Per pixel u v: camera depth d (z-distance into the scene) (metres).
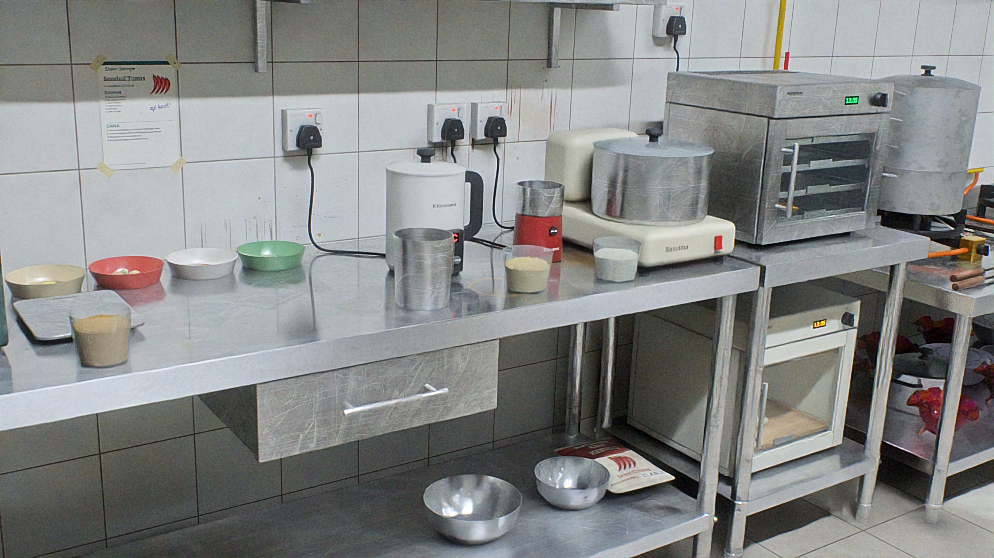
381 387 1.780
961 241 2.964
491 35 2.441
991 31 3.564
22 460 2.069
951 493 2.991
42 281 1.943
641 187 2.172
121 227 2.067
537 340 2.753
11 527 2.090
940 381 3.037
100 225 2.043
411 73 2.347
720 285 2.193
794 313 2.540
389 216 2.064
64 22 1.916
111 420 2.152
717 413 2.337
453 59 2.399
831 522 2.800
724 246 2.259
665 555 2.606
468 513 2.364
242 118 2.151
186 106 2.080
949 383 2.703
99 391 1.500
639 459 2.579
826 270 2.384
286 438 1.700
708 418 2.349
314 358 1.686
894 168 2.986
